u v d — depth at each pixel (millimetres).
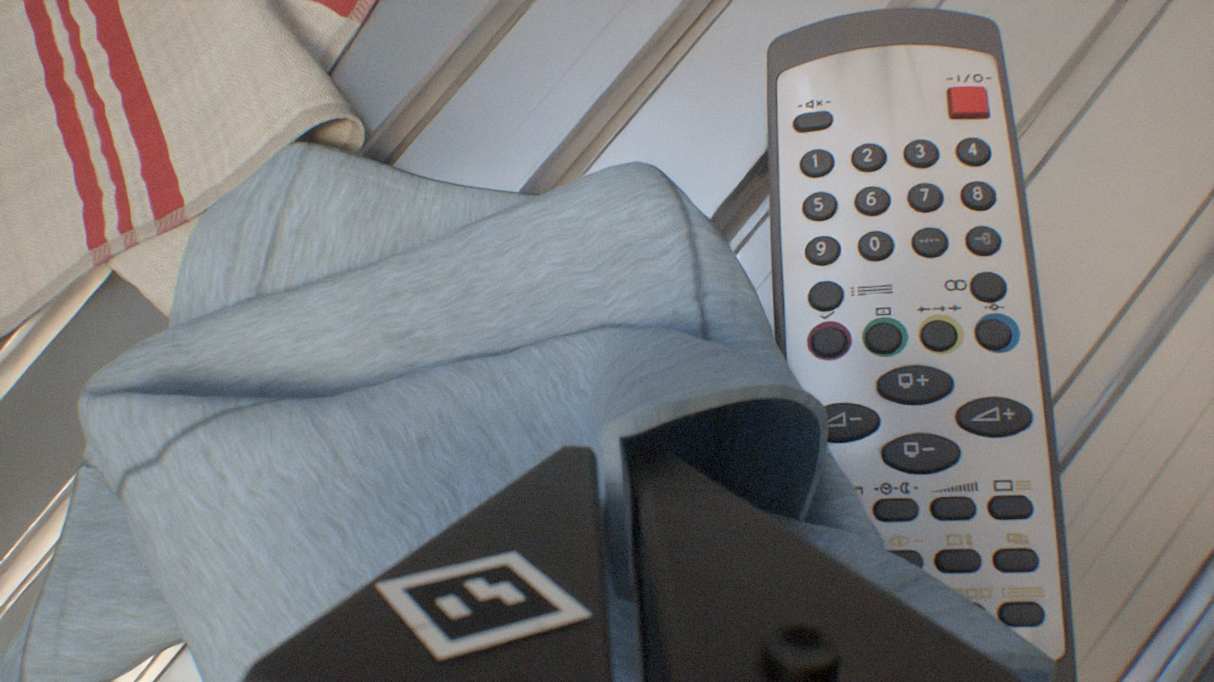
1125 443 206
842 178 208
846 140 210
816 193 208
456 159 249
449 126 251
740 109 239
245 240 231
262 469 189
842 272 203
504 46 254
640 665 94
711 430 195
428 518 196
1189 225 215
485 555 87
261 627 193
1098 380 221
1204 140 218
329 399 198
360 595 79
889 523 189
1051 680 144
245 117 248
